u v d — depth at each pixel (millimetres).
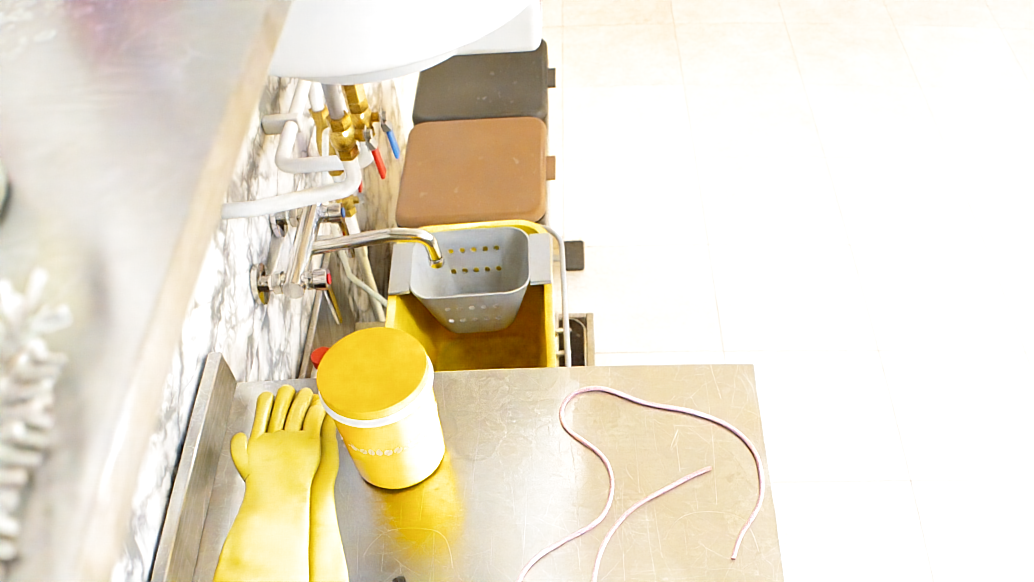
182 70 427
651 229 2493
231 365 1145
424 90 1864
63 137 405
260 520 984
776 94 2804
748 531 973
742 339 2281
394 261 1417
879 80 2839
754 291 2363
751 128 2715
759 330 2295
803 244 2449
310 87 1313
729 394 1064
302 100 1257
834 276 2385
